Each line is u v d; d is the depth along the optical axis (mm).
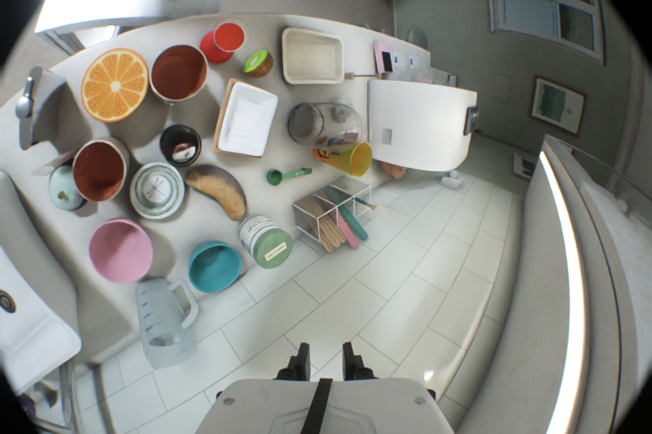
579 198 183
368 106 569
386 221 631
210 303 425
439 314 373
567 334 107
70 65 88
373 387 78
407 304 404
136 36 148
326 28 362
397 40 531
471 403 216
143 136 235
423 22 1332
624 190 109
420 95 460
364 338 355
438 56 1457
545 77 842
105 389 193
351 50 438
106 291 248
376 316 391
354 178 671
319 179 561
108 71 117
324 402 66
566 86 717
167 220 318
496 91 1255
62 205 139
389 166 663
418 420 52
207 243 355
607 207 121
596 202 133
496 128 1426
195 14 226
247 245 411
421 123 503
